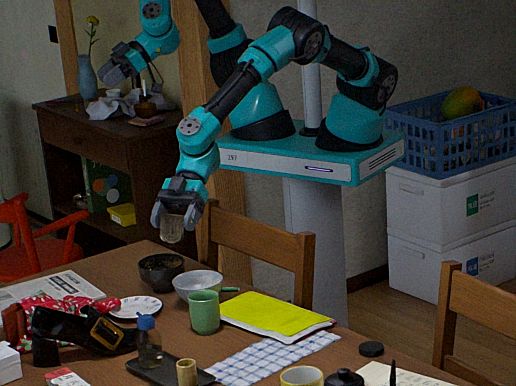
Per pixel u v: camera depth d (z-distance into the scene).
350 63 3.248
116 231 4.407
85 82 4.512
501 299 2.591
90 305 2.794
